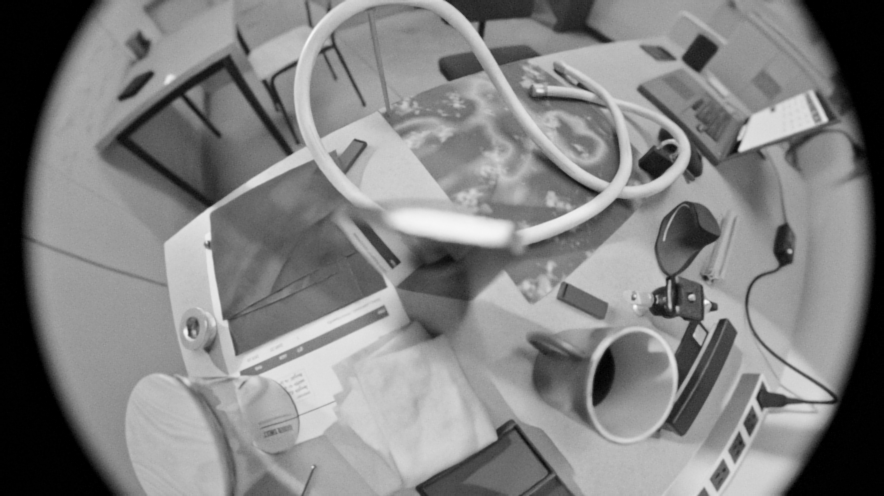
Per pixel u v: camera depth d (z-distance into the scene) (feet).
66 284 0.704
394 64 5.106
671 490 0.480
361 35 5.761
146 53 1.797
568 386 0.477
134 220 1.636
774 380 0.615
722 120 1.268
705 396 0.508
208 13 2.216
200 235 0.822
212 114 4.543
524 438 0.607
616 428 0.435
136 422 0.246
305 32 3.308
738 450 0.442
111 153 1.446
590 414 0.392
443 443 0.541
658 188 0.855
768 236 0.944
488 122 1.082
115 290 1.156
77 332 0.679
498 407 0.657
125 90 1.350
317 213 0.863
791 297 0.786
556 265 0.834
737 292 0.804
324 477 0.538
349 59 5.220
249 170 3.864
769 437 0.482
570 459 0.584
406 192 0.925
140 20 2.027
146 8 2.110
